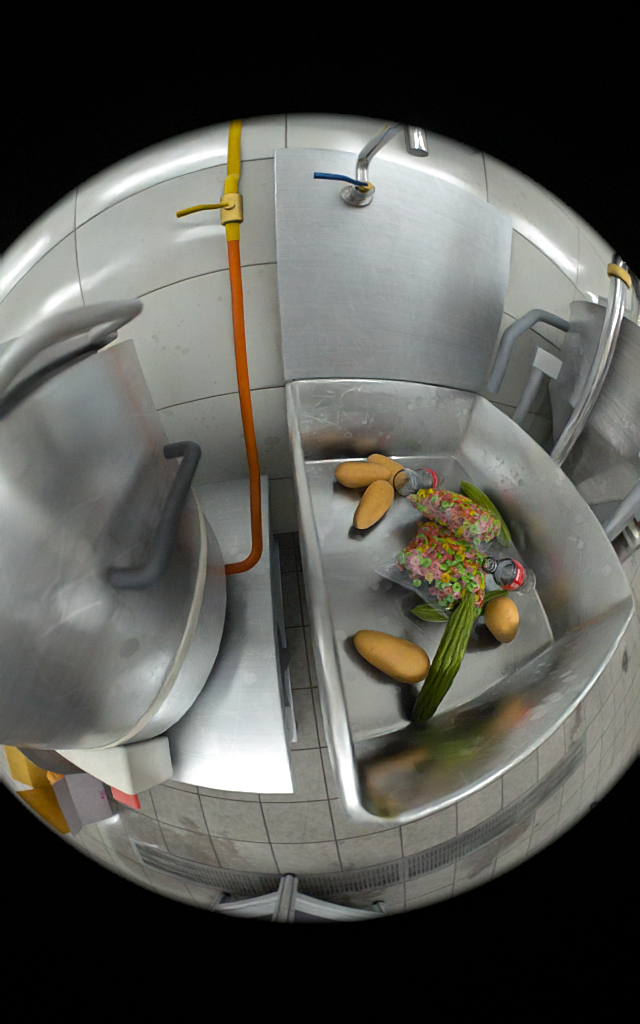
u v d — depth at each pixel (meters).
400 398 0.417
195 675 0.198
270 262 0.217
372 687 0.250
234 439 0.498
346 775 0.070
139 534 0.130
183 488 0.139
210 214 0.112
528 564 0.331
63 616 0.063
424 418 0.458
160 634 0.145
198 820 0.215
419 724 0.204
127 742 0.117
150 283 0.189
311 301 0.267
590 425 0.174
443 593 0.271
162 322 0.260
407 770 0.099
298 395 0.397
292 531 0.811
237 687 0.274
